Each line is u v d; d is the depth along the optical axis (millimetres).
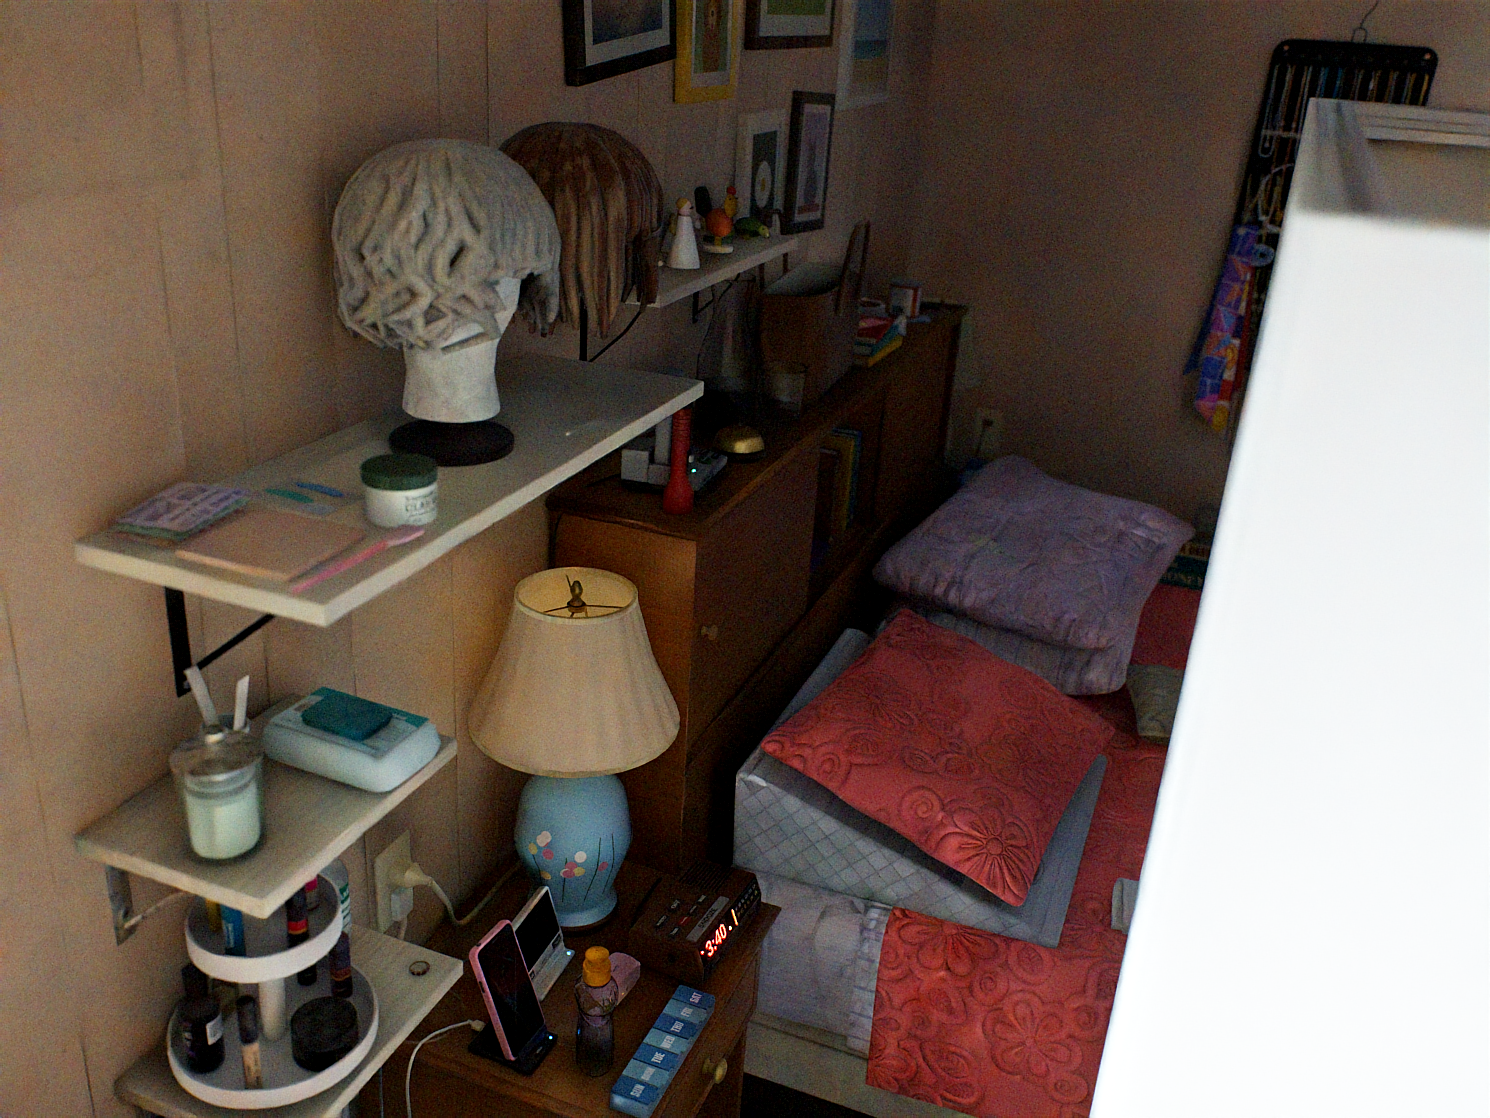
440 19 1411
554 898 1775
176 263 1134
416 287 1191
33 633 1070
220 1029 1251
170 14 1075
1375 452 499
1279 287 498
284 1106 1246
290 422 1313
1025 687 2242
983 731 2111
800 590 2333
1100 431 3488
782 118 2371
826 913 1973
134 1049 1282
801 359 2268
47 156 994
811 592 2480
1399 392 488
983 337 3518
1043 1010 1852
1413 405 488
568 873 1730
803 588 2348
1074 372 3460
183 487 1166
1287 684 542
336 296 1341
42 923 1140
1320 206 511
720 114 2158
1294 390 502
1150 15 3108
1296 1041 596
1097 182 3278
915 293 2928
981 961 1887
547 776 1741
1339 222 477
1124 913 1964
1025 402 3536
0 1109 1138
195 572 1048
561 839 1717
